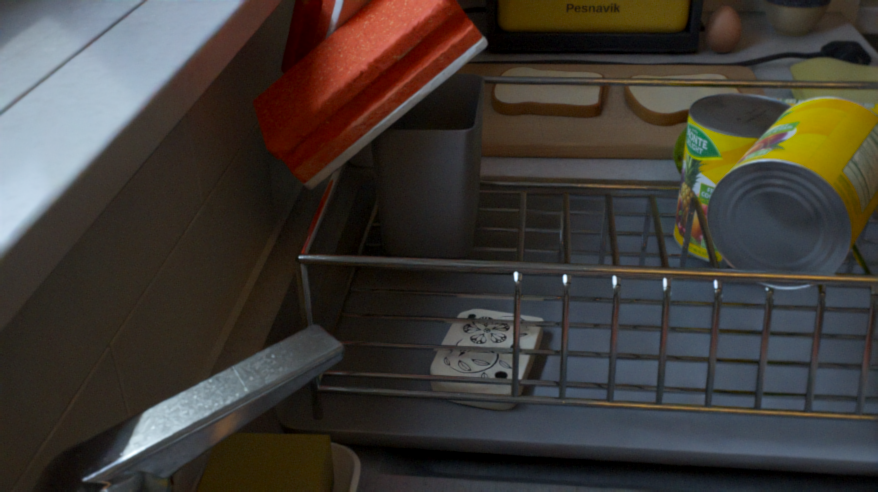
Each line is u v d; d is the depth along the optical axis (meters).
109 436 0.319
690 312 0.667
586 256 0.735
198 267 0.615
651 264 0.723
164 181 0.554
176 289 0.578
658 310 0.670
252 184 0.726
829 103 0.544
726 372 0.608
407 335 0.652
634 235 0.718
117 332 0.501
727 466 0.537
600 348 0.634
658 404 0.546
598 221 0.782
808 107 0.546
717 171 0.644
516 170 0.883
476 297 0.652
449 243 0.682
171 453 0.318
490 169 0.886
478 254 0.742
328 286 0.698
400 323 0.664
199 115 0.607
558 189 0.819
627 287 0.696
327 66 0.602
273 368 0.343
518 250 0.556
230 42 0.504
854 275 0.488
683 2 1.102
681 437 0.557
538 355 0.595
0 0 0.539
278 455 0.492
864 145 0.515
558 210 0.751
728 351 0.627
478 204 0.813
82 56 0.452
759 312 0.664
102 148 0.363
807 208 0.486
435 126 0.748
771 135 0.525
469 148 0.642
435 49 0.589
